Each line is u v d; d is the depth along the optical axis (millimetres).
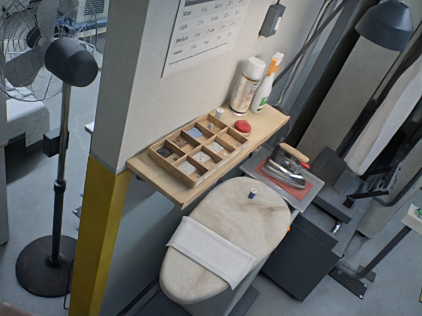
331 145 2807
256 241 1448
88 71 1296
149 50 861
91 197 1178
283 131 1930
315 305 2420
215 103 1367
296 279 2292
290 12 1454
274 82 1615
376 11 969
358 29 1003
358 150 1931
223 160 1139
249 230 1478
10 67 1298
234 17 1095
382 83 2589
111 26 850
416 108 2528
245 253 1375
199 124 1243
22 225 2229
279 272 2346
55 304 1962
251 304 2252
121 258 1499
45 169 2578
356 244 2931
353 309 2483
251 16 1194
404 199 2672
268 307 2312
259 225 1512
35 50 1337
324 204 2211
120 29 839
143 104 973
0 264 2028
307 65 2166
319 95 3086
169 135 1149
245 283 1735
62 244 2184
